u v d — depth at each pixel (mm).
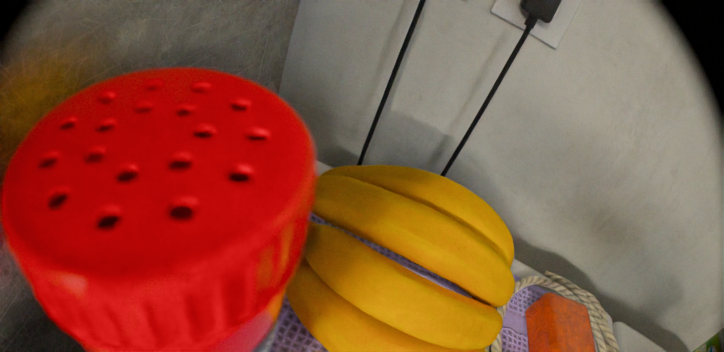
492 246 234
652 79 255
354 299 204
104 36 129
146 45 164
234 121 74
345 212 223
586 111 327
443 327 196
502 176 434
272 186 64
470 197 234
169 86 78
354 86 426
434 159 457
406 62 381
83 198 50
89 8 107
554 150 379
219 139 69
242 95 82
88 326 51
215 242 53
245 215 58
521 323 296
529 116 365
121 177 104
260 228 58
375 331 213
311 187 70
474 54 343
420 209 211
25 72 92
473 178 454
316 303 221
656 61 238
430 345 217
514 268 344
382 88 415
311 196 71
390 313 196
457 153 413
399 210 211
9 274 128
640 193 353
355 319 216
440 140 435
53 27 94
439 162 457
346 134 480
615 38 251
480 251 207
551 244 469
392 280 197
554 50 299
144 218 52
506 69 319
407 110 424
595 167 366
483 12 304
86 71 131
